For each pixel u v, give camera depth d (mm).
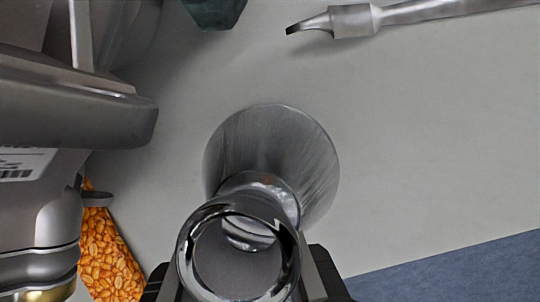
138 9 188
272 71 250
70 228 149
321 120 251
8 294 139
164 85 257
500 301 1158
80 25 100
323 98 250
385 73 245
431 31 240
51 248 144
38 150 112
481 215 250
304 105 251
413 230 255
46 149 113
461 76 242
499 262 1145
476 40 239
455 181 249
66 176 134
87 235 257
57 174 130
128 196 268
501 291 1154
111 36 127
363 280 1183
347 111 250
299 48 247
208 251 99
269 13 246
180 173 263
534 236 1128
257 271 101
